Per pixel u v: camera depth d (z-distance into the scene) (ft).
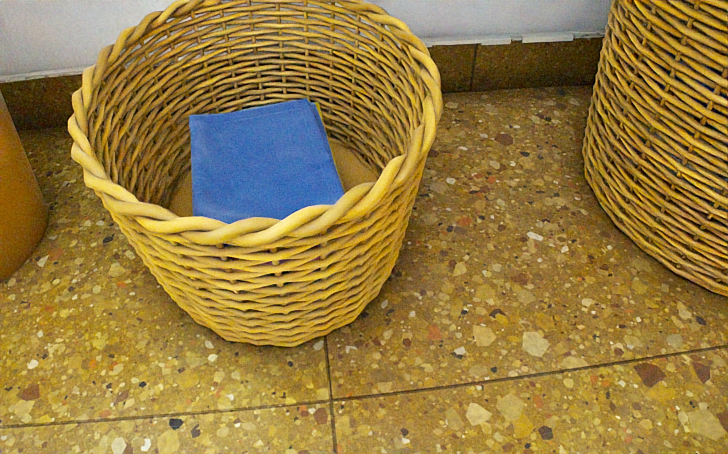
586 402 1.203
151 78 1.600
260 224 0.907
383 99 1.633
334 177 1.425
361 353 1.322
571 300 1.415
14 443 1.160
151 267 1.230
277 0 1.711
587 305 1.401
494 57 2.075
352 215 0.957
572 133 1.962
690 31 1.115
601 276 1.470
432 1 1.929
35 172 1.880
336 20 1.672
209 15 1.696
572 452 1.120
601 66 1.633
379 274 1.283
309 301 1.151
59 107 2.019
